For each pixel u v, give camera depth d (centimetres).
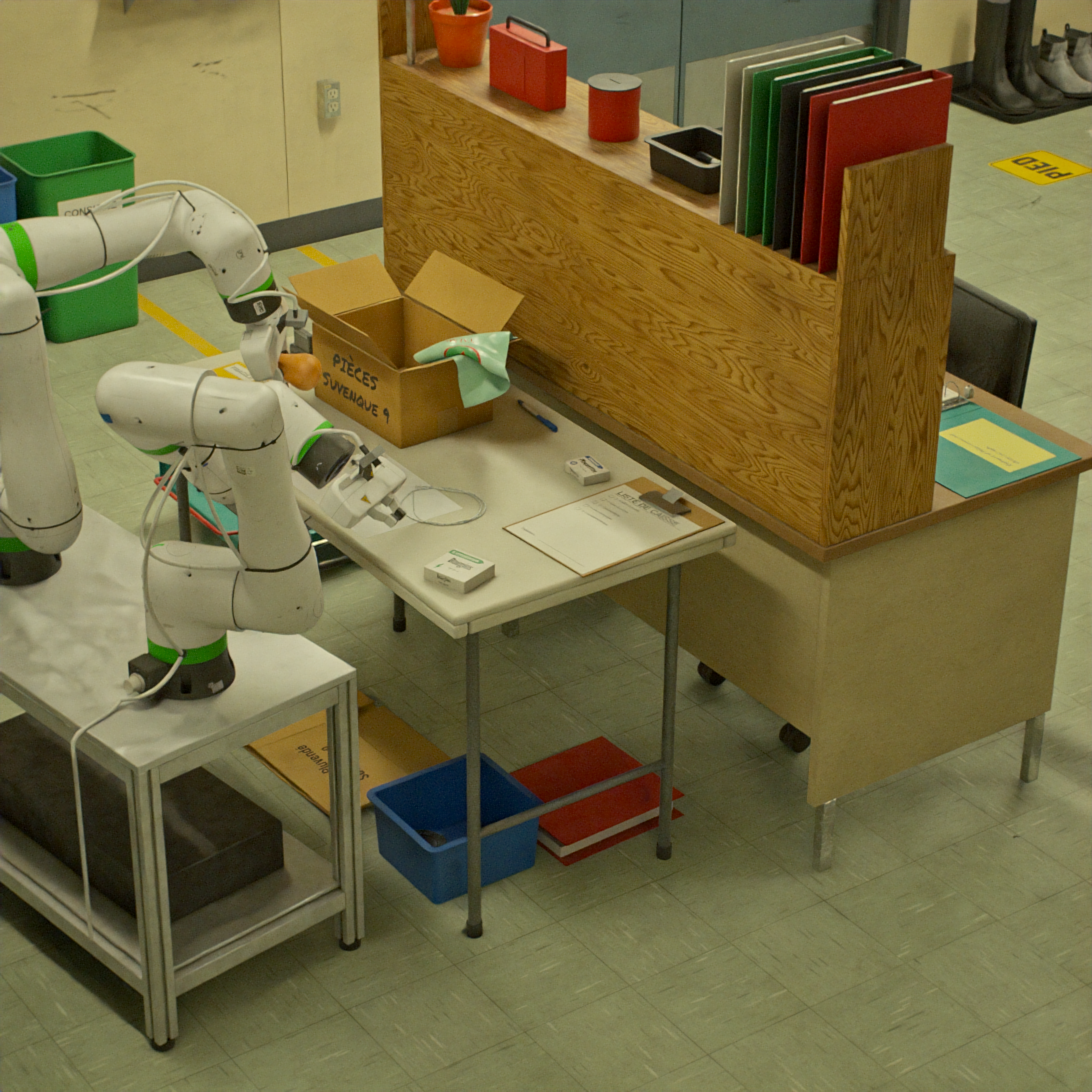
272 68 737.4
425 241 533.4
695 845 493.4
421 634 563.7
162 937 427.2
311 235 767.8
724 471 465.3
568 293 492.8
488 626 428.0
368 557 443.0
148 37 710.3
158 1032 434.7
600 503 459.3
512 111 498.7
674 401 472.6
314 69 745.7
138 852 419.0
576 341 495.1
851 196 415.0
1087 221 792.2
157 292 734.3
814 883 482.9
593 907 475.3
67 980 454.8
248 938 443.4
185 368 391.3
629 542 446.3
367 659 553.9
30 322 421.7
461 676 548.1
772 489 454.4
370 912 473.2
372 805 504.2
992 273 754.2
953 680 486.0
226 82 730.4
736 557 476.7
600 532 449.5
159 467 600.1
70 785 464.9
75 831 452.3
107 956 440.3
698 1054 438.6
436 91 513.4
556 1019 446.4
